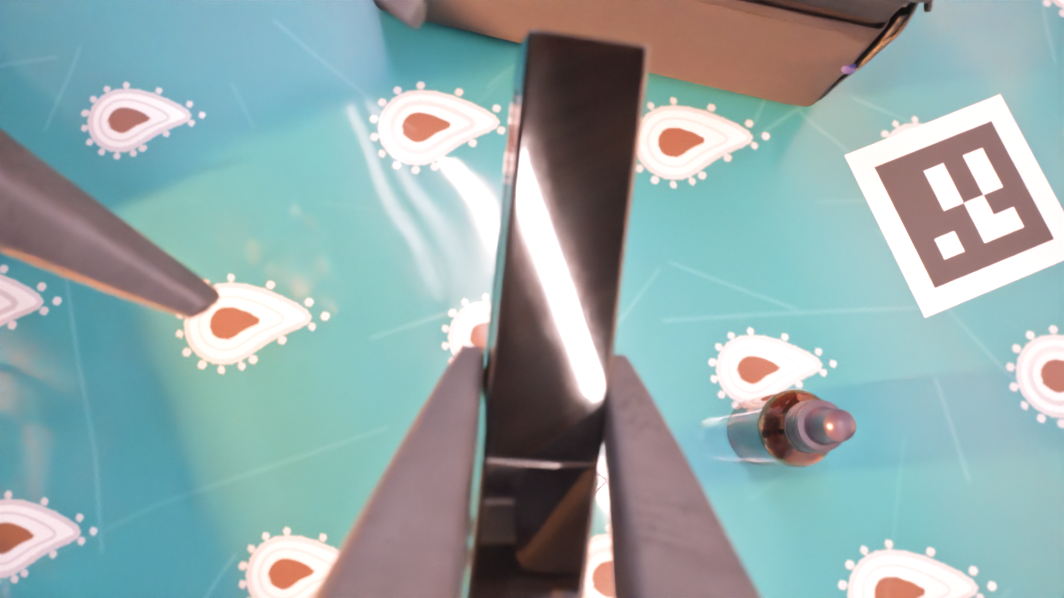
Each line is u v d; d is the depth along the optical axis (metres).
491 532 0.132
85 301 0.399
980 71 0.430
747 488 0.388
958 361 0.401
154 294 0.130
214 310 0.399
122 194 0.409
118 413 0.389
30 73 0.420
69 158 0.412
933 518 0.387
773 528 0.385
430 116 0.420
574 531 0.134
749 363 0.399
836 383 0.398
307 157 0.415
